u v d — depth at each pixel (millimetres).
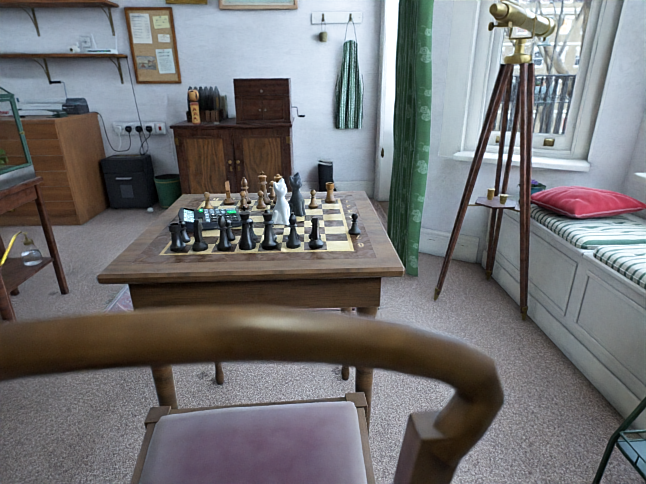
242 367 1634
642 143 1905
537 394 1481
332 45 3424
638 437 1302
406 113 2164
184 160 3127
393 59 3346
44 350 207
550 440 1294
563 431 1327
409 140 2187
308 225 1047
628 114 1925
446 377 256
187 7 3282
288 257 862
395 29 3265
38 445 1295
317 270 808
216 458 714
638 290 1296
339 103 3555
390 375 1583
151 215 3465
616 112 1945
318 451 725
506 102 1820
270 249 901
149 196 3609
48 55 3149
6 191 1760
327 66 3483
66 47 3355
